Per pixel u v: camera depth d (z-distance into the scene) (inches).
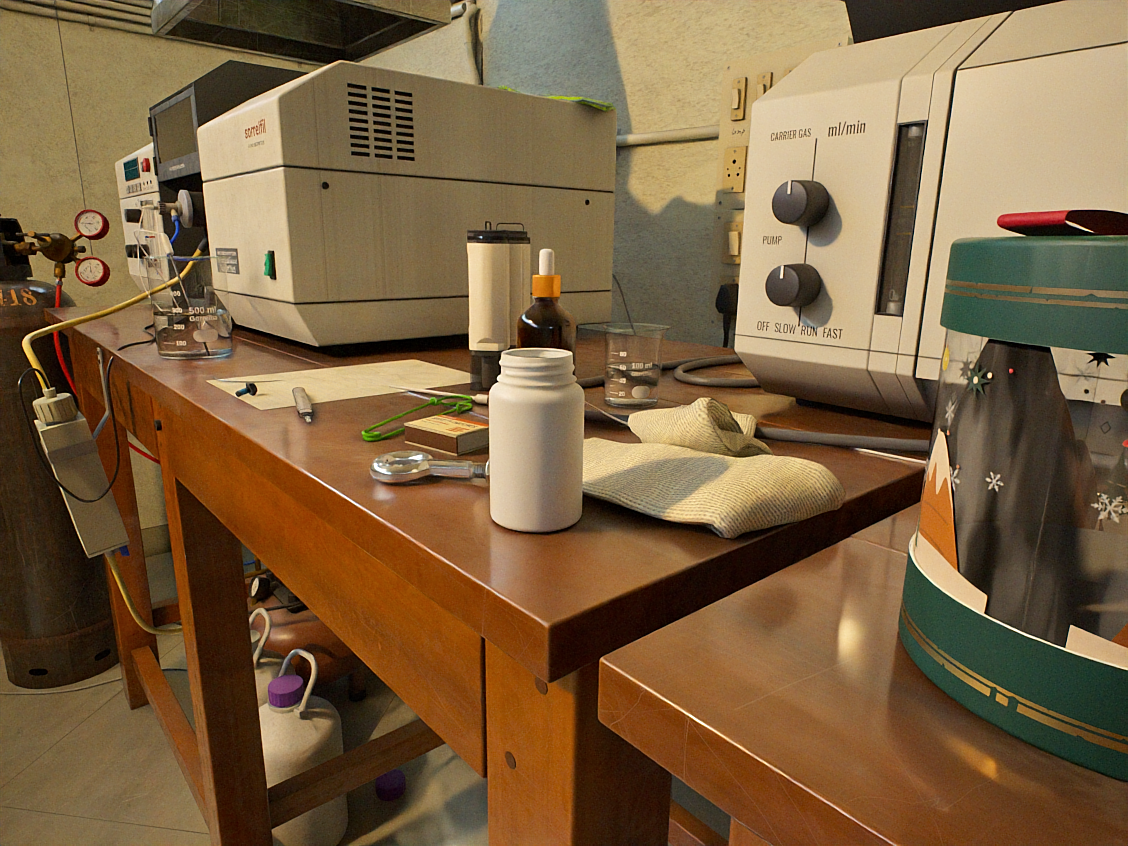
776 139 21.72
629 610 11.66
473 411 23.95
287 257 32.40
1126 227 7.82
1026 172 16.95
